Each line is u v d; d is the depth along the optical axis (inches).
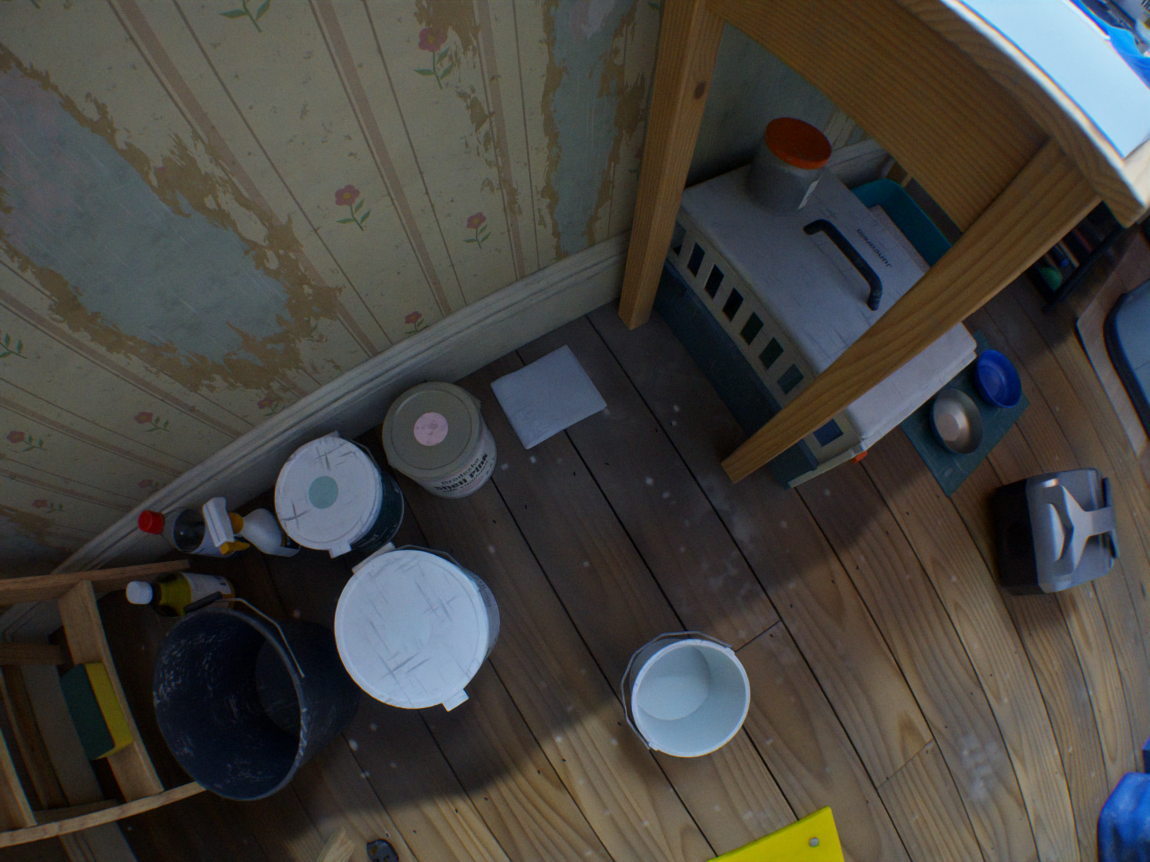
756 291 25.48
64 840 19.41
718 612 31.56
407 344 29.89
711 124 25.51
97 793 26.11
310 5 10.74
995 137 7.94
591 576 32.53
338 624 24.62
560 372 36.45
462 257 26.08
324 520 27.58
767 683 30.03
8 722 21.44
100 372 17.40
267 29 10.67
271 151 14.67
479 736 29.63
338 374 29.13
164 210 13.80
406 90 15.52
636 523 33.45
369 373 30.12
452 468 28.36
